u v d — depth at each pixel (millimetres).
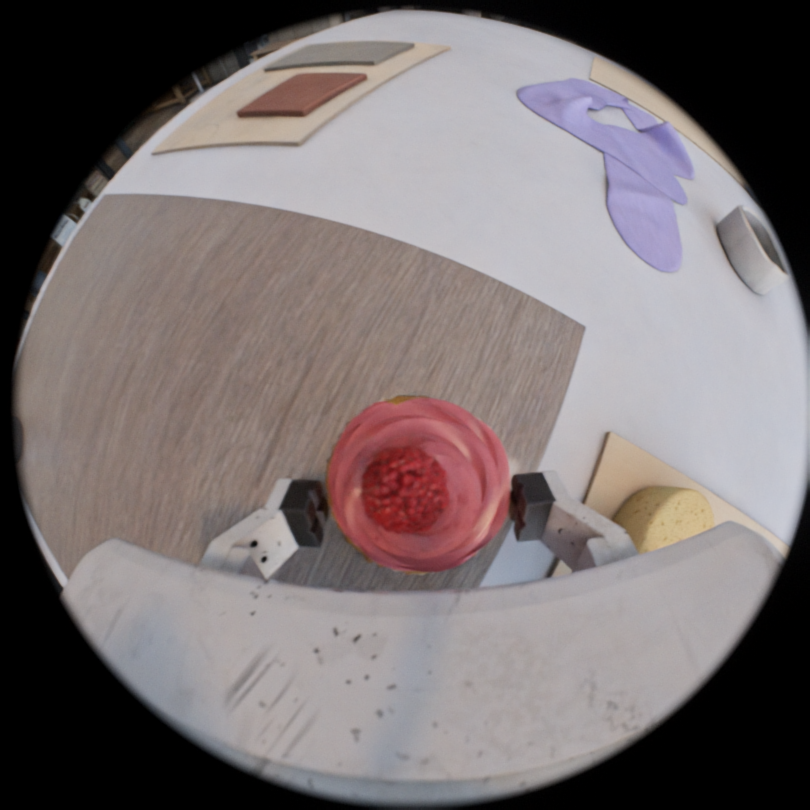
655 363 146
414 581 129
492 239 157
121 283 157
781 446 136
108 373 145
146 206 172
